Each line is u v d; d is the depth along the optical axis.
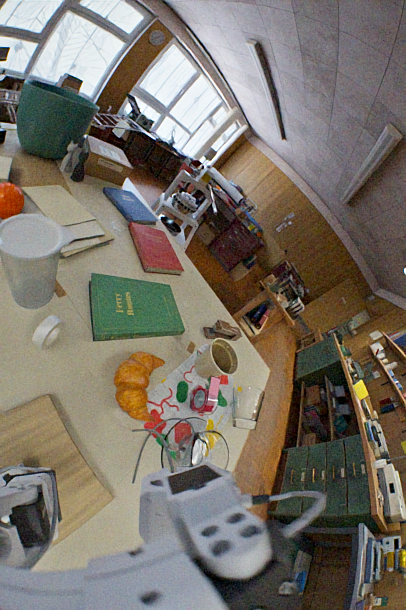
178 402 0.326
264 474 1.193
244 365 0.563
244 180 4.745
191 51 1.201
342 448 1.074
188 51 1.219
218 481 0.058
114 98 1.510
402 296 2.866
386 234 2.207
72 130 0.302
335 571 0.427
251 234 2.481
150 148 2.861
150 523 0.056
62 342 0.225
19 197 0.186
